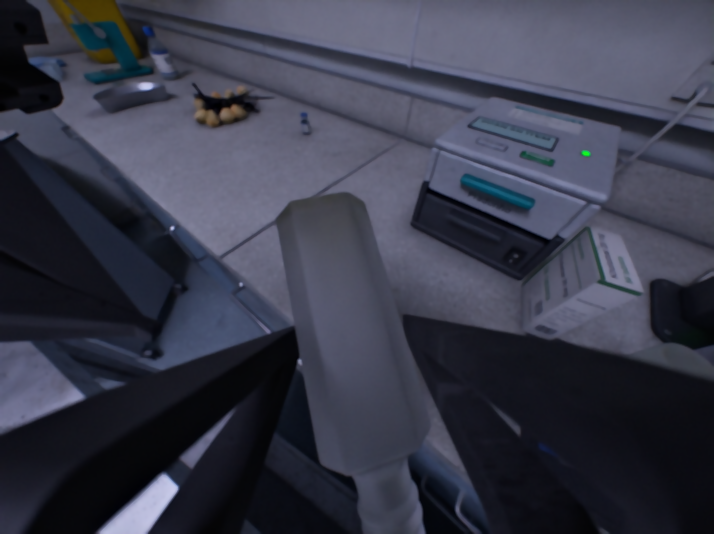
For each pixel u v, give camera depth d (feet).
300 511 2.102
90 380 1.072
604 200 0.757
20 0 0.244
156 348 3.743
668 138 1.235
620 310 1.074
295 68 2.412
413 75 1.804
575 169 0.846
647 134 1.270
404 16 1.523
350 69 2.088
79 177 4.530
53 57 3.518
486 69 1.432
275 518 2.071
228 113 2.142
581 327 1.016
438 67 1.582
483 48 1.383
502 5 1.236
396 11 1.533
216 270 2.645
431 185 1.119
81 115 2.243
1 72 0.270
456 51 1.468
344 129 2.211
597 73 1.178
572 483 0.697
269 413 0.217
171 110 2.380
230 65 3.019
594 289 0.716
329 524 2.139
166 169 1.699
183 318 4.072
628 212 1.488
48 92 0.300
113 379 1.594
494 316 1.037
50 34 3.511
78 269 0.191
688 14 0.945
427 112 1.873
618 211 1.515
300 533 2.020
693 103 1.016
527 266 1.067
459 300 1.083
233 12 2.367
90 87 2.740
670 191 1.322
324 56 2.167
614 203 1.504
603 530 0.641
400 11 1.520
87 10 3.020
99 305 0.196
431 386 0.241
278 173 1.707
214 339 3.860
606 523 0.648
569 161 0.883
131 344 3.273
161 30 3.511
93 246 2.844
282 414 3.238
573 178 0.807
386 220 1.418
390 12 1.556
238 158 1.824
